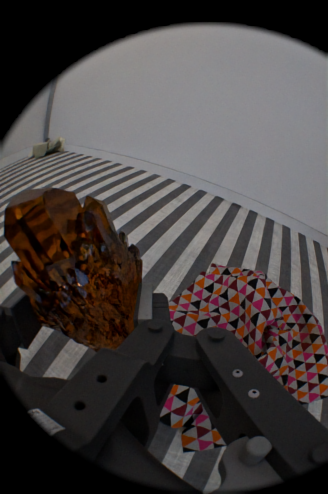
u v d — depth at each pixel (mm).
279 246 451
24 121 492
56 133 663
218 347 58
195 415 164
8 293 183
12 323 57
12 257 224
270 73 383
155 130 577
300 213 593
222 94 461
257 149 530
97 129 617
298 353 248
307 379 217
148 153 629
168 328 66
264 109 456
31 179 400
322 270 433
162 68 440
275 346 211
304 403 193
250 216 520
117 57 422
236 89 442
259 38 313
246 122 494
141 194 459
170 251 341
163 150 611
